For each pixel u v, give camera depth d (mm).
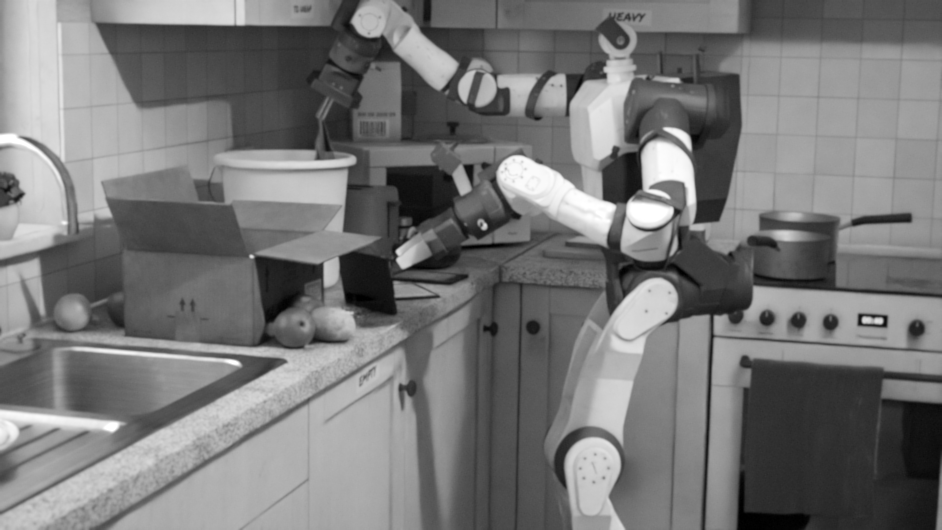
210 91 3354
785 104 3862
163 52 3130
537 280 3480
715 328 3408
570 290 3482
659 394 3469
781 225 3638
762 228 3695
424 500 3130
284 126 3769
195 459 2007
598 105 2810
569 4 3664
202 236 2541
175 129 3203
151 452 1939
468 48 4073
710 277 2938
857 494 3304
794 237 3542
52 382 2527
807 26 3817
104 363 2527
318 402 2486
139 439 1990
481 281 3354
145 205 2520
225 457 2146
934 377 3227
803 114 3853
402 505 2961
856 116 3817
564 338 3512
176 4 2805
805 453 3320
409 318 2866
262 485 2281
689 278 2948
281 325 2548
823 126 3844
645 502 3518
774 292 3358
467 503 3460
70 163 2805
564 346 3515
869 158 3824
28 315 2699
